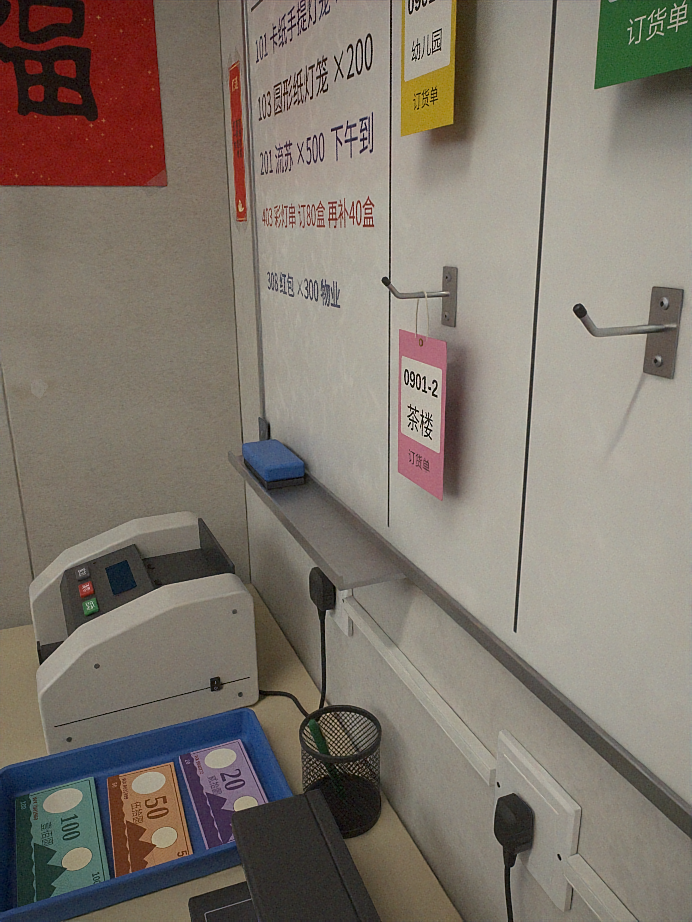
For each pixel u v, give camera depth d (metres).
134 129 1.012
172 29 0.996
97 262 1.043
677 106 0.314
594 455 0.392
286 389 0.895
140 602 0.865
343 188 0.657
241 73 0.953
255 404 1.099
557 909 0.507
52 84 0.960
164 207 1.056
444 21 0.432
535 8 0.390
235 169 1.031
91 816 0.741
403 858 0.701
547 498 0.436
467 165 0.469
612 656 0.399
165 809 0.752
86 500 1.131
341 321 0.702
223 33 1.008
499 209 0.443
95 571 0.988
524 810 0.497
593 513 0.399
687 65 0.280
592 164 0.366
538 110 0.398
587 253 0.377
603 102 0.353
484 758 0.560
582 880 0.455
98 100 0.985
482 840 0.598
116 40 0.973
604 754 0.410
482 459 0.498
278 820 0.624
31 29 0.934
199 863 0.671
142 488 1.159
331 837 0.606
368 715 0.757
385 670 0.749
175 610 0.842
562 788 0.481
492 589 0.507
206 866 0.676
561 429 0.415
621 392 0.368
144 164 1.029
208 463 1.189
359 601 0.794
